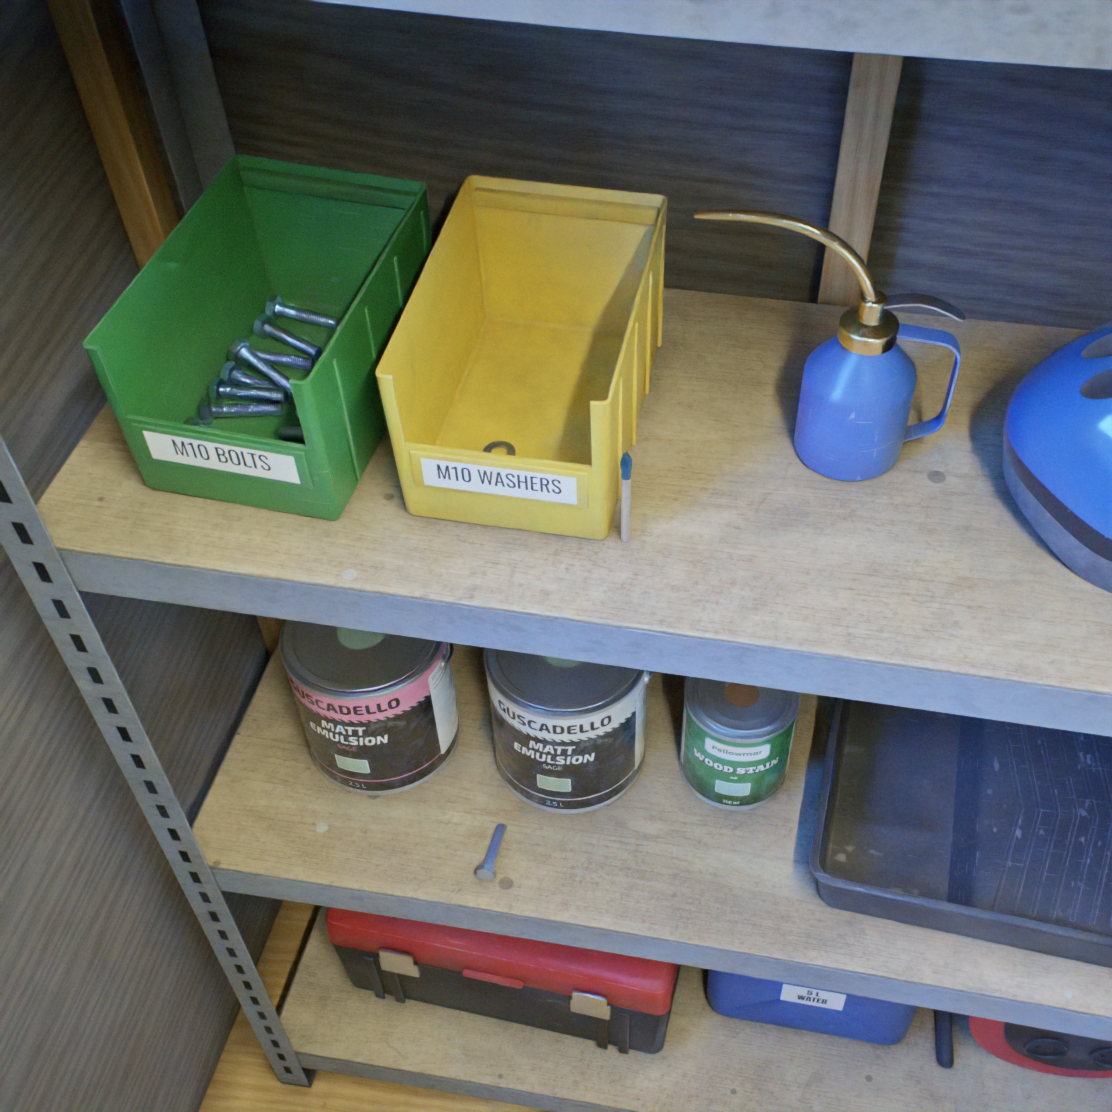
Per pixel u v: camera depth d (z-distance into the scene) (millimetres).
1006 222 1032
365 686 1142
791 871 1208
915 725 1313
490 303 1036
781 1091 1505
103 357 832
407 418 877
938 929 1164
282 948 1726
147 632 1283
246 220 999
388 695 1149
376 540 891
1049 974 1145
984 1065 1528
